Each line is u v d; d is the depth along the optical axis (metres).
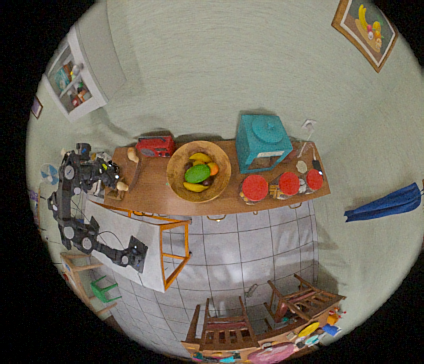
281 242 1.171
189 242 1.082
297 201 0.613
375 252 0.264
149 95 0.383
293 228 1.258
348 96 0.414
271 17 0.171
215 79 0.387
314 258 1.033
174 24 0.166
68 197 0.091
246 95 0.470
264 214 1.323
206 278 0.892
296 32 0.204
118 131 0.511
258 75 0.382
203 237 1.135
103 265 0.515
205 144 0.620
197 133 0.674
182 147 0.587
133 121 0.484
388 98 0.271
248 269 0.995
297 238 1.196
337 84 0.366
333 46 0.205
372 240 0.360
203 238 1.129
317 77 0.360
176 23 0.165
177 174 0.567
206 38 0.237
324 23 0.134
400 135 0.234
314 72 0.340
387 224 0.268
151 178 0.578
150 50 0.219
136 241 0.395
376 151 0.492
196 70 0.340
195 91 0.423
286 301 0.462
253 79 0.398
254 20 0.187
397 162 0.279
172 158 0.556
